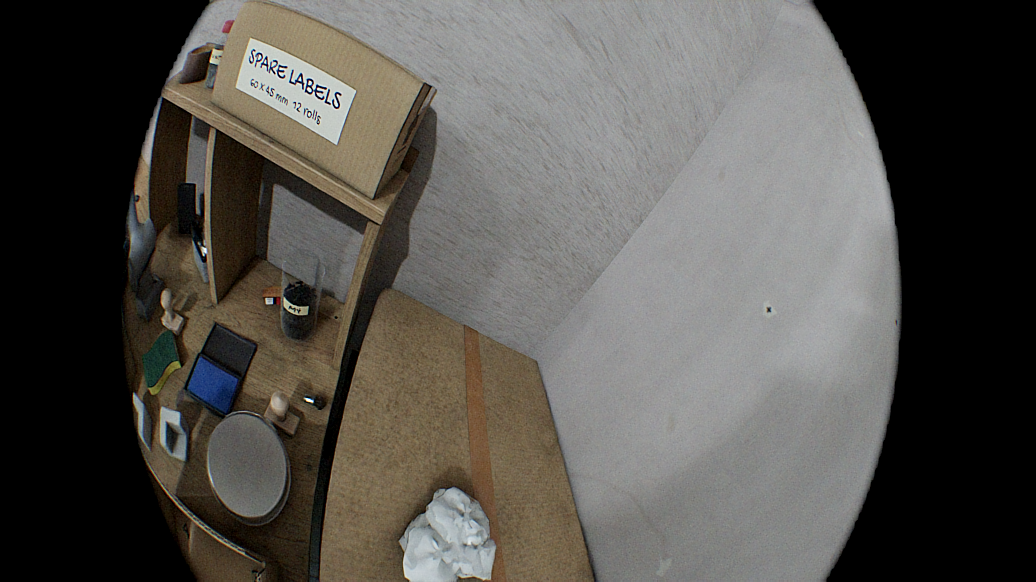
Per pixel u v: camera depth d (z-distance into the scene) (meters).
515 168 0.480
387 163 0.256
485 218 0.530
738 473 0.258
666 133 0.479
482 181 0.481
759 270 0.325
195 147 0.179
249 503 0.142
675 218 0.533
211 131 0.124
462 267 0.587
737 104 0.401
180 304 0.173
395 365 0.420
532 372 0.723
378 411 0.341
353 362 0.591
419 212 0.486
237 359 0.263
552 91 0.401
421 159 0.427
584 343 0.669
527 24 0.320
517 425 0.541
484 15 0.299
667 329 0.479
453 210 0.503
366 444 0.294
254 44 0.102
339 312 0.521
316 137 0.209
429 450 0.362
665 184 0.563
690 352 0.418
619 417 0.506
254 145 0.169
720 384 0.345
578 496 0.507
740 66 0.357
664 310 0.498
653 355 0.489
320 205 0.412
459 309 0.657
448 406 0.449
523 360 0.732
